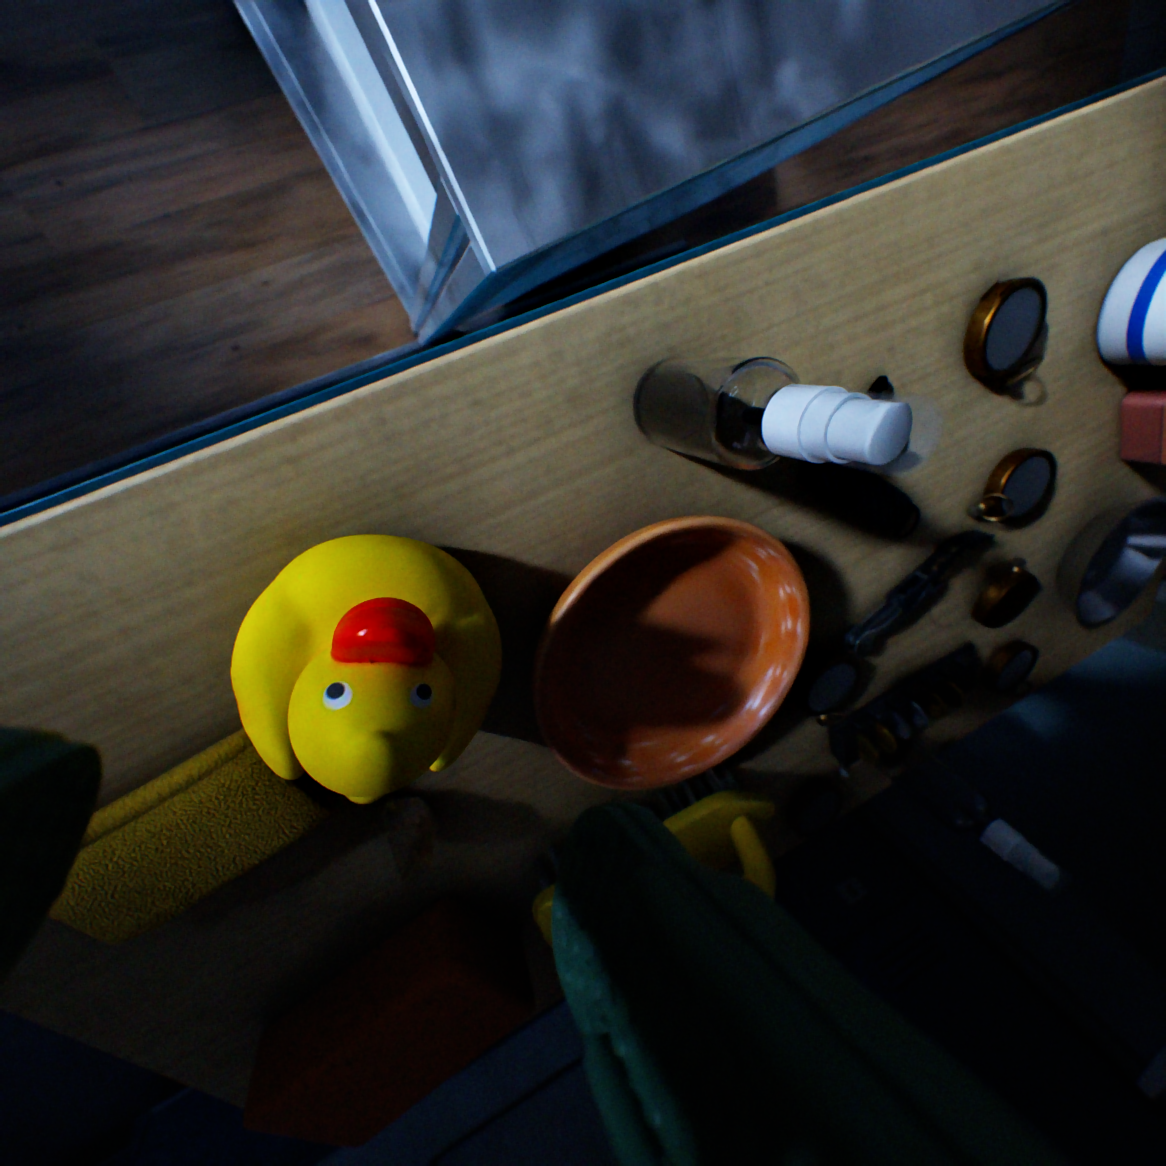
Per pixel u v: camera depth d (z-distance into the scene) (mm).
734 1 198
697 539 244
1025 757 757
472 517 212
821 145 1065
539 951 346
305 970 277
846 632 328
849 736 353
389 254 758
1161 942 685
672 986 56
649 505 240
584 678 257
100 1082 1343
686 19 195
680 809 327
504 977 286
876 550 310
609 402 213
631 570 241
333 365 908
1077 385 317
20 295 738
